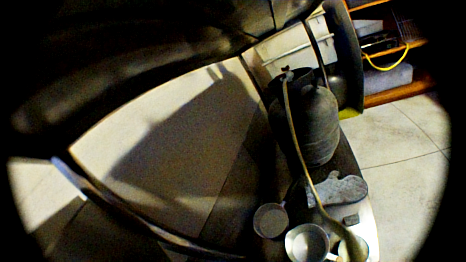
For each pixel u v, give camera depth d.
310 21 0.565
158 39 0.120
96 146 0.204
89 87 0.103
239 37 0.344
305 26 0.444
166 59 0.230
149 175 0.303
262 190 0.819
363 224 0.225
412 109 0.323
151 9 0.078
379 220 0.239
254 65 1.298
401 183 0.240
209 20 0.176
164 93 0.395
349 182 0.358
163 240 0.172
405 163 0.264
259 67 1.292
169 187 0.343
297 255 0.296
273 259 0.331
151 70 0.226
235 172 0.615
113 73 0.129
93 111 0.150
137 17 0.067
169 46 0.186
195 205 0.398
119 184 0.231
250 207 0.656
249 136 0.820
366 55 0.437
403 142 0.319
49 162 0.071
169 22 0.101
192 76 0.523
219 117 0.620
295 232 0.328
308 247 0.297
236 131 0.718
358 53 0.465
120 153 0.252
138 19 0.069
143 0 0.061
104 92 0.146
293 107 0.444
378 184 0.341
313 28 0.592
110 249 0.080
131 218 0.144
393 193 0.252
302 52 0.757
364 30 0.381
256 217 0.492
